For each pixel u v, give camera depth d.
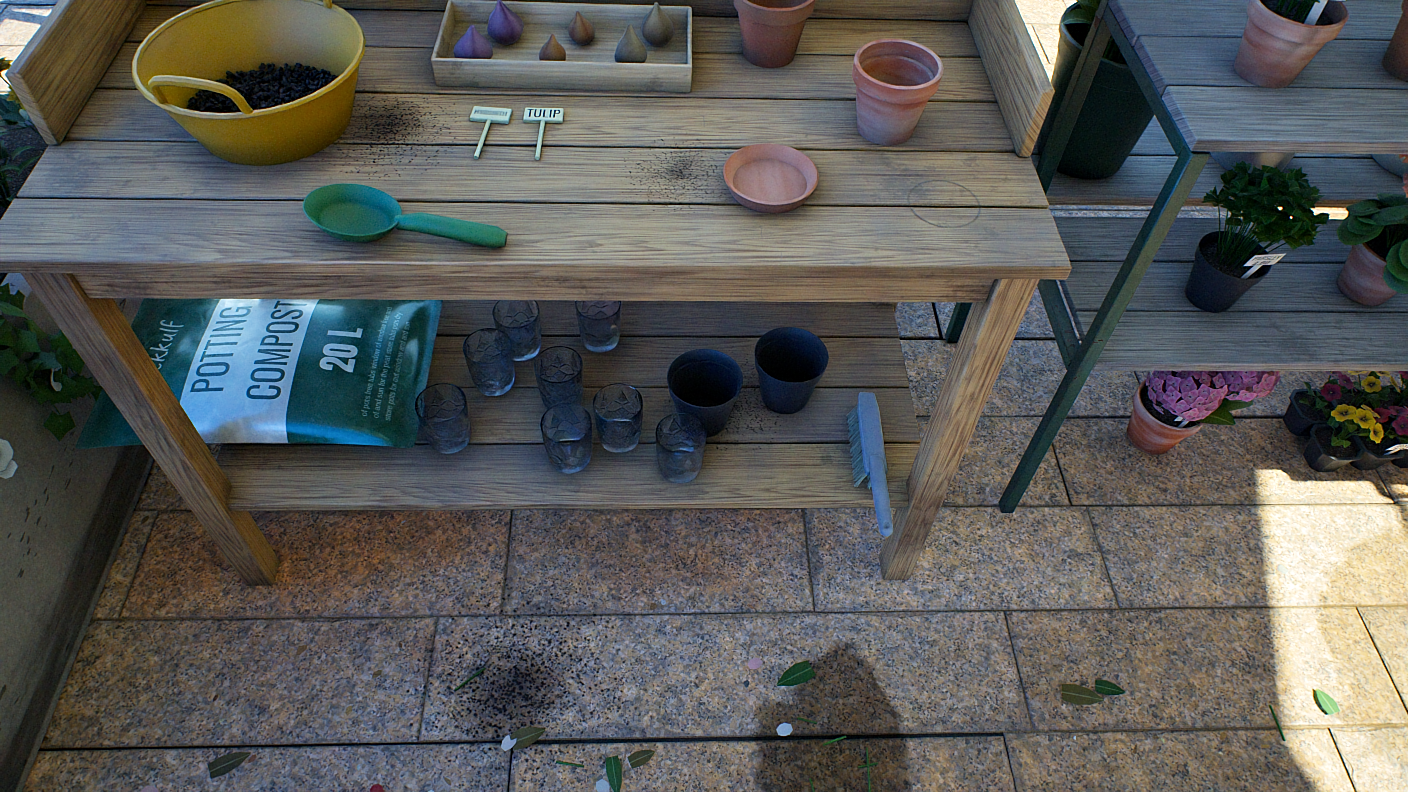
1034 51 1.195
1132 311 1.573
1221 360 1.505
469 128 1.217
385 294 1.140
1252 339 1.536
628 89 1.278
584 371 1.688
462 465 1.555
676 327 1.762
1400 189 1.825
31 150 1.659
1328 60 1.283
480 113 1.227
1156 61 1.265
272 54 1.248
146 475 1.793
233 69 1.236
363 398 1.526
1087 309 1.567
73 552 1.569
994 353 1.243
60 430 1.491
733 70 1.320
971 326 1.239
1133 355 1.504
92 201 1.106
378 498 1.510
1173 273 1.626
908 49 1.210
